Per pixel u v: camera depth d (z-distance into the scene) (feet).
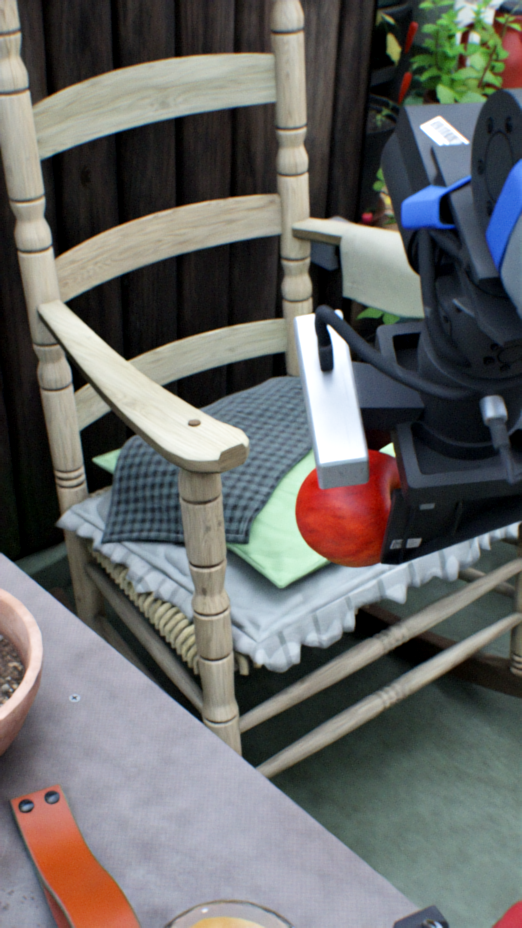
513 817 5.661
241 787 2.481
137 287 6.197
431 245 1.747
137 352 6.427
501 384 1.864
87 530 5.233
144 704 2.652
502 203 1.533
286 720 6.089
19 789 2.459
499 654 6.508
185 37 5.654
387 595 4.810
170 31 5.573
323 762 5.884
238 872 2.320
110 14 5.326
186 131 5.932
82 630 2.828
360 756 5.921
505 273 1.555
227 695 4.533
